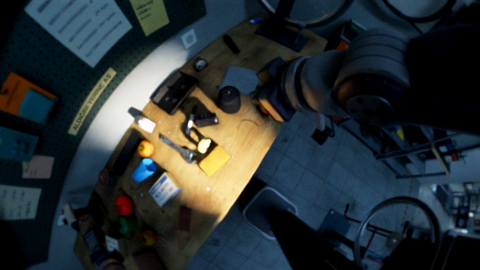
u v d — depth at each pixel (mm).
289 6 576
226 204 448
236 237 1118
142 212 408
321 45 753
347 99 79
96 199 377
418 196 1216
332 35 1010
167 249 370
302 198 1262
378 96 55
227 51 675
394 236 413
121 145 487
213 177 476
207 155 500
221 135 526
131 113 501
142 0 237
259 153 511
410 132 1044
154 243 371
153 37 374
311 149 1428
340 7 395
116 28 231
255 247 1089
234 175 482
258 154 510
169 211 423
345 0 352
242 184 473
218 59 653
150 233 354
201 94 580
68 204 224
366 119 78
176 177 466
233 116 553
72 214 215
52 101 132
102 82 289
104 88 308
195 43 610
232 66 639
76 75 191
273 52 688
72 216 209
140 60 388
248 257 1049
